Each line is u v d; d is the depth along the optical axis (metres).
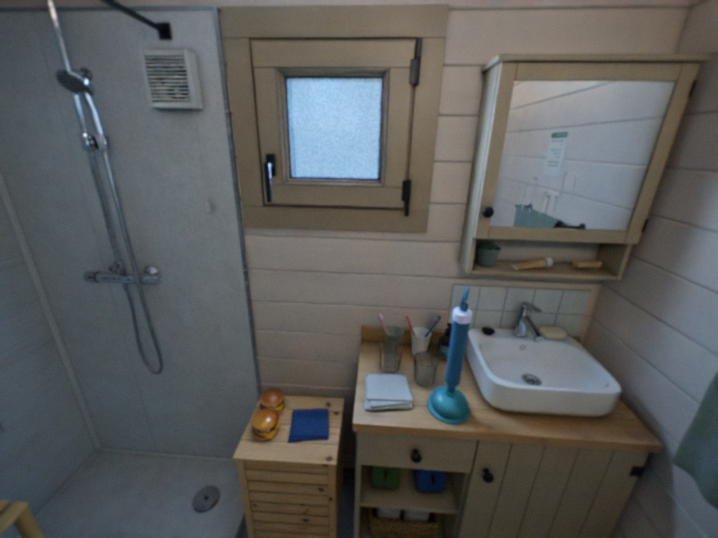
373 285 1.270
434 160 1.091
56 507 1.444
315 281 1.283
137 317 1.398
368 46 0.955
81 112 1.046
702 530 0.811
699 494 0.818
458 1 0.930
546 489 1.013
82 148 1.075
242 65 1.013
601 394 0.937
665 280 0.939
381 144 1.064
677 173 0.915
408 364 1.214
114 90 1.077
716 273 0.800
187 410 1.573
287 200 1.138
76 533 1.350
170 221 1.229
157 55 0.987
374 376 1.114
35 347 1.372
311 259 1.251
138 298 1.363
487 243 1.105
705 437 0.728
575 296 1.216
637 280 1.039
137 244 1.273
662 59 0.817
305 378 1.459
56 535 1.342
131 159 1.155
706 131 0.838
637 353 1.030
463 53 0.975
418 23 0.941
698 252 0.847
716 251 0.802
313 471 1.148
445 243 1.190
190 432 1.626
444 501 1.143
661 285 0.951
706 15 0.852
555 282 1.214
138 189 1.193
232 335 1.395
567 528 1.069
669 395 0.912
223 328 1.385
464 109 1.028
